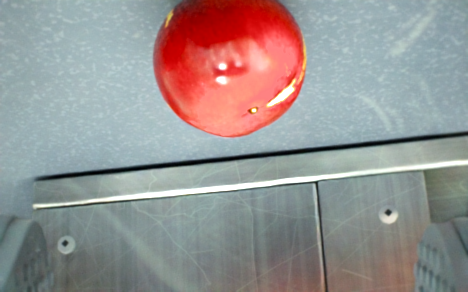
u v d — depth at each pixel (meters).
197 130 0.293
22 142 0.295
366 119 0.291
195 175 0.309
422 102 0.281
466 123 0.297
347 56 0.253
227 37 0.196
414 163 0.298
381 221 0.291
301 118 0.288
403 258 0.284
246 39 0.197
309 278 0.286
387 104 0.282
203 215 0.302
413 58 0.255
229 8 0.199
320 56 0.253
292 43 0.204
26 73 0.253
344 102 0.279
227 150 0.308
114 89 0.265
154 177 0.312
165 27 0.206
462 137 0.300
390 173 0.298
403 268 0.282
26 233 0.126
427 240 0.133
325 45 0.247
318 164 0.304
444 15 0.234
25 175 0.320
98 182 0.314
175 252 0.298
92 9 0.226
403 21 0.237
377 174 0.300
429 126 0.298
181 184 0.309
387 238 0.288
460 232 0.124
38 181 0.319
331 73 0.262
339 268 0.286
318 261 0.288
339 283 0.284
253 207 0.301
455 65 0.260
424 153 0.299
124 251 0.301
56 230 0.308
